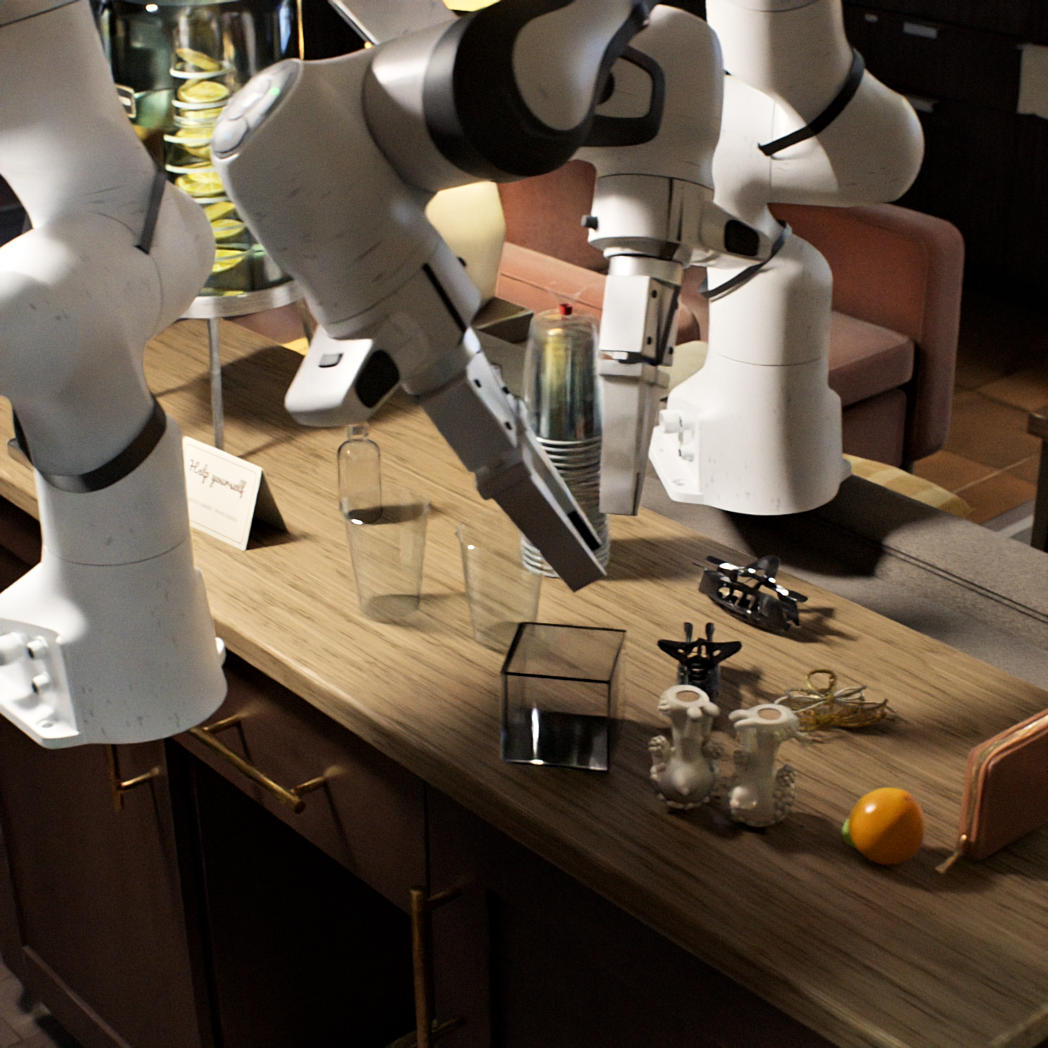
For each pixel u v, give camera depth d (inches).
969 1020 44.79
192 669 56.95
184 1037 78.35
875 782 54.22
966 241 191.64
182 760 72.31
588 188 142.24
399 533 68.98
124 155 51.71
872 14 191.99
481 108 41.27
